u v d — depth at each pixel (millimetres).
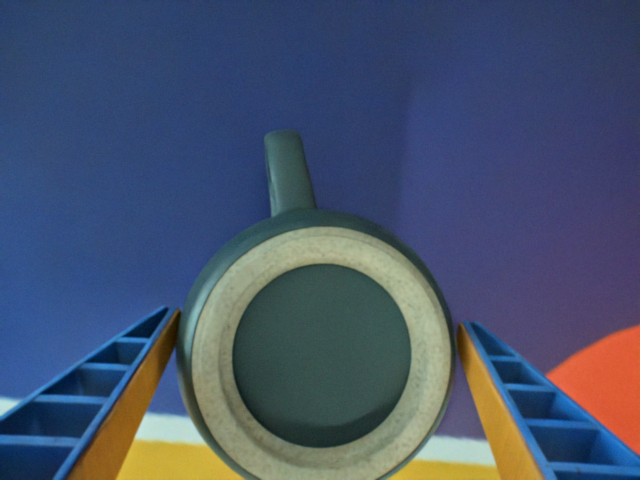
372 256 122
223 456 117
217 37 200
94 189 189
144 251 190
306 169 150
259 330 122
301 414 122
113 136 192
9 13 190
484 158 212
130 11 197
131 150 192
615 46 224
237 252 121
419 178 207
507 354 123
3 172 186
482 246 209
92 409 98
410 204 206
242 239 126
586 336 212
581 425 97
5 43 189
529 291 210
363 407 124
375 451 120
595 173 218
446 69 213
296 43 205
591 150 219
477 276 207
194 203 194
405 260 126
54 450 87
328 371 124
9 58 189
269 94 201
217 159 197
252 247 121
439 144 210
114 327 186
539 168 215
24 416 96
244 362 121
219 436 116
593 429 97
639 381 213
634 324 215
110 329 186
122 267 189
